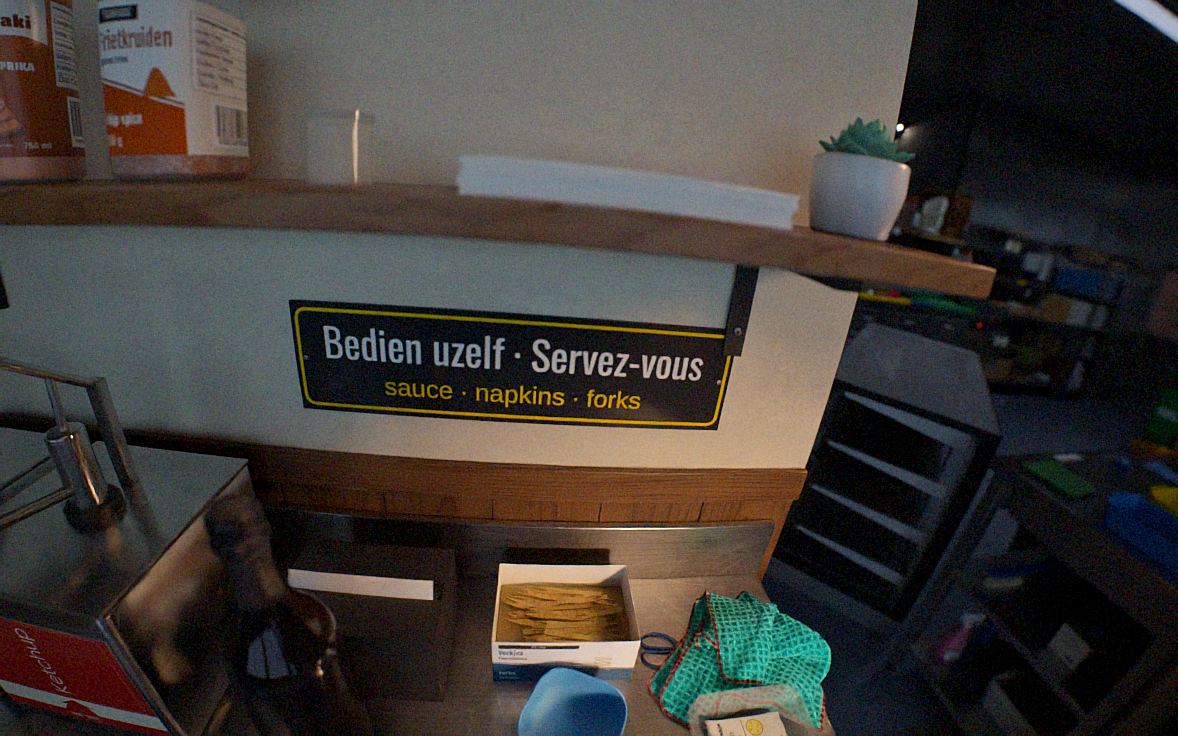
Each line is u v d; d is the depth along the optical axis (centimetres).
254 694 24.4
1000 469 104.2
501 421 50.6
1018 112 354.2
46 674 25.9
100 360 43.1
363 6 34.8
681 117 41.5
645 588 59.7
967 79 326.4
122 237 38.8
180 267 40.9
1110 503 77.3
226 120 28.6
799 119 42.5
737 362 51.7
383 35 36.0
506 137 40.7
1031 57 250.9
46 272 38.6
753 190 27.7
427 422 50.4
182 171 26.3
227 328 43.9
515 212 24.4
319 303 43.6
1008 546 195.3
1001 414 363.9
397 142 39.6
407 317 45.2
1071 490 89.8
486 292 45.8
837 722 116.9
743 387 53.0
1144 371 354.3
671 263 46.7
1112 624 84.6
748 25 38.8
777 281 48.6
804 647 47.3
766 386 53.3
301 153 38.8
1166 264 334.3
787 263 27.1
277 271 42.5
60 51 24.7
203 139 26.7
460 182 25.7
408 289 44.8
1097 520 80.4
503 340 47.2
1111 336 390.6
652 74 39.8
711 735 37.8
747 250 26.5
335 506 53.5
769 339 51.1
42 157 25.5
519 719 37.3
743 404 53.9
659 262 46.6
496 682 44.5
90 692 26.9
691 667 47.1
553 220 24.8
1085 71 241.1
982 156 367.5
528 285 46.0
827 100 42.0
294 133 38.0
